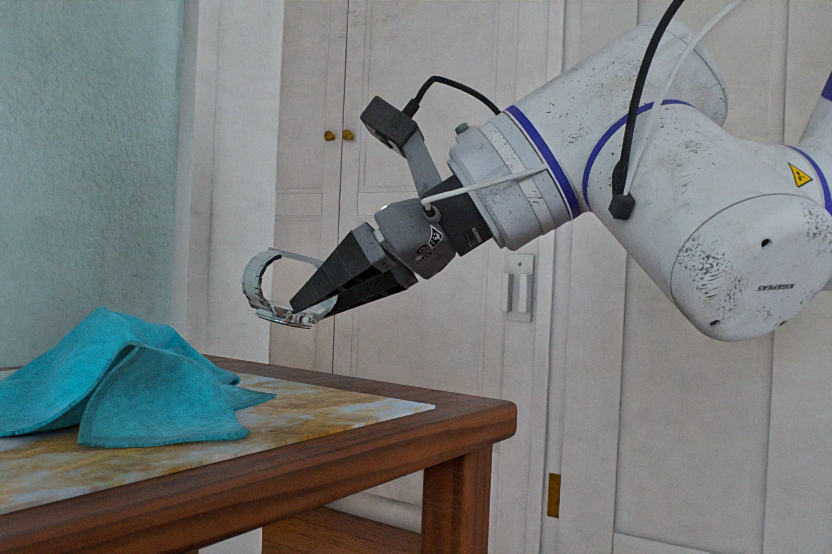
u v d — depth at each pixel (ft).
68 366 1.324
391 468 1.293
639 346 4.724
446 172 6.323
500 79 6.028
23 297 2.013
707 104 1.781
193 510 0.944
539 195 1.803
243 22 2.543
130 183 2.269
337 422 1.350
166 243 2.385
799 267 1.437
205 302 2.438
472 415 1.531
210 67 2.407
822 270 1.468
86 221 2.155
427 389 1.792
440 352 6.328
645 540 4.684
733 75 4.463
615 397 4.792
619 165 1.553
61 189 2.089
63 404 1.277
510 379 5.349
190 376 1.229
